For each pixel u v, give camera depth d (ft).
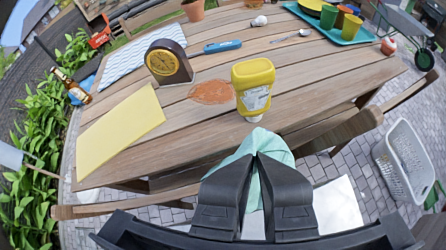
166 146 1.132
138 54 1.948
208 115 1.205
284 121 1.062
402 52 4.083
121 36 9.227
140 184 2.004
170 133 1.219
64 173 4.056
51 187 3.741
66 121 5.582
